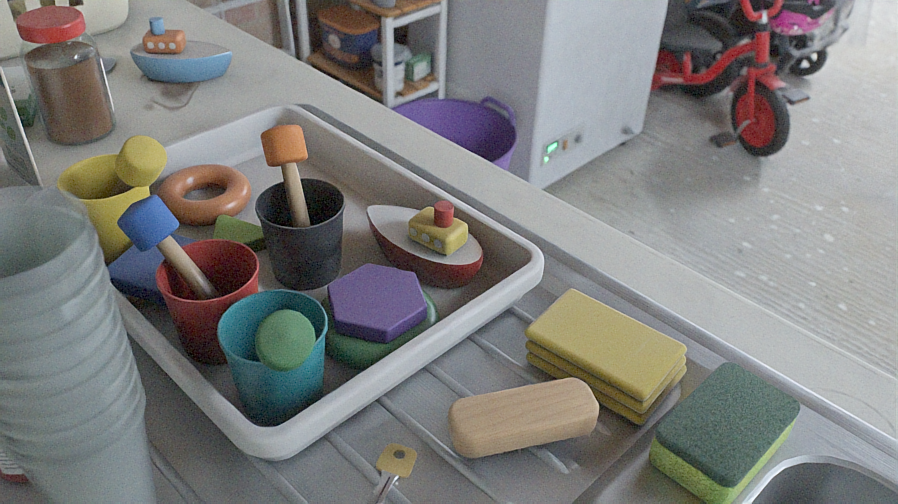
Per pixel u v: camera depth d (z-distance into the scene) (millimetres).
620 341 558
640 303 621
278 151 605
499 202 732
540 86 2085
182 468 499
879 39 3384
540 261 602
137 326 535
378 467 499
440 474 500
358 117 851
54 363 566
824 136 2708
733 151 2613
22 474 478
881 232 2276
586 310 583
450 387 556
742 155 2594
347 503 482
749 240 2229
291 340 437
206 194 726
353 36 2251
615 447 520
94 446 510
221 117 844
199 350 549
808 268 2137
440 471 502
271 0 2393
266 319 440
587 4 2054
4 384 442
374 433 524
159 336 527
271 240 597
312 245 594
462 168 777
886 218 2332
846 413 538
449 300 621
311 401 518
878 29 3472
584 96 2252
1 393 442
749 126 2571
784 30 2449
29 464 475
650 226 2270
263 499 483
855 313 1999
